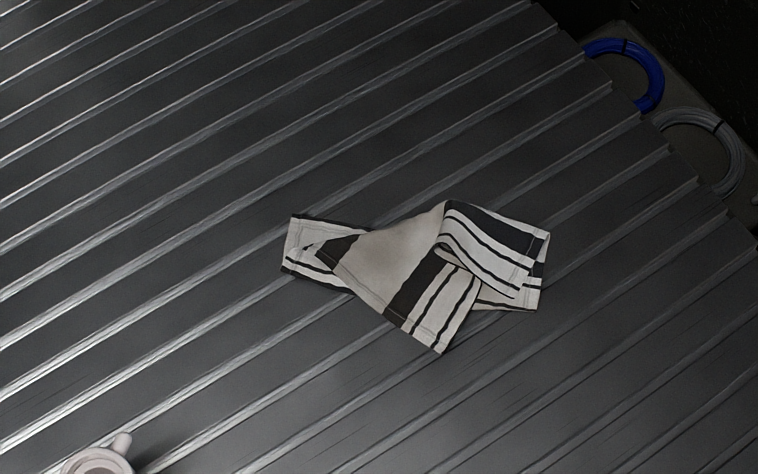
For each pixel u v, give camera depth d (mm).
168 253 930
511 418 866
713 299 908
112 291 914
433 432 856
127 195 958
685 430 855
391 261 917
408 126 990
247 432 856
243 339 893
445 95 1006
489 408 865
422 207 951
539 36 1045
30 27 1050
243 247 934
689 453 845
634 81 1630
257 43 1036
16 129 992
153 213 949
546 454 847
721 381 873
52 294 912
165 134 987
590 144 986
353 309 906
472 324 901
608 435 853
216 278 919
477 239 906
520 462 844
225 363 885
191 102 1018
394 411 864
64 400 868
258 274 921
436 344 888
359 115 996
